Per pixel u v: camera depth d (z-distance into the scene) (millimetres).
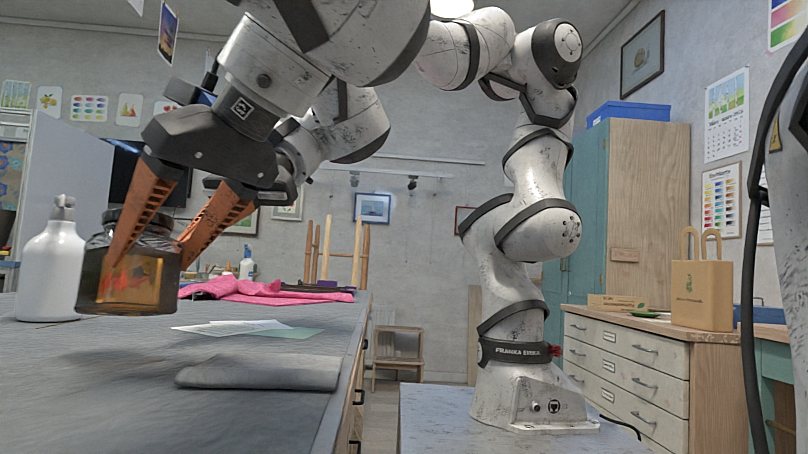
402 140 4301
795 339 196
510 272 857
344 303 1213
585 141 2831
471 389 1003
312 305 1106
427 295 4194
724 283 1497
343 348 586
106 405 320
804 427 181
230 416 315
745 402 1448
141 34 4229
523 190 809
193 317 776
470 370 3976
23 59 4158
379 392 3658
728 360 1456
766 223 2046
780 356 1314
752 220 270
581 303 2732
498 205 865
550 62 804
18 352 456
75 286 654
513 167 852
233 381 376
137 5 2480
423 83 4359
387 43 318
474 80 805
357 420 1989
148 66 4219
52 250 634
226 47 394
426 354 4149
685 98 2679
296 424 307
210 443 268
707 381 1447
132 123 4165
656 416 1592
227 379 376
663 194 2556
